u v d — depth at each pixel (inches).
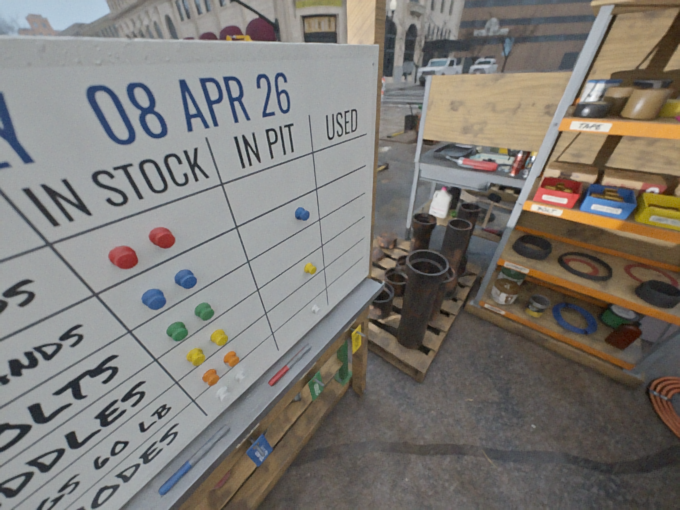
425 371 58.48
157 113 10.81
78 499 14.47
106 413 13.89
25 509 12.54
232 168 14.26
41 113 8.47
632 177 50.07
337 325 28.98
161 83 10.55
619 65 47.88
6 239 8.89
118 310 12.46
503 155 91.07
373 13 18.91
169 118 11.20
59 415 12.17
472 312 76.22
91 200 10.22
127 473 16.38
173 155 11.83
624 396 56.70
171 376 16.24
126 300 12.57
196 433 20.00
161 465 18.41
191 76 11.25
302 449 51.54
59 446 12.67
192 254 14.32
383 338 65.97
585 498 44.04
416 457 49.66
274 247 19.05
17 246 9.15
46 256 9.82
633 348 59.08
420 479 47.02
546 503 43.77
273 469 46.40
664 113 40.43
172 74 10.72
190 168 12.60
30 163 8.68
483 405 56.54
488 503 44.09
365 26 19.70
